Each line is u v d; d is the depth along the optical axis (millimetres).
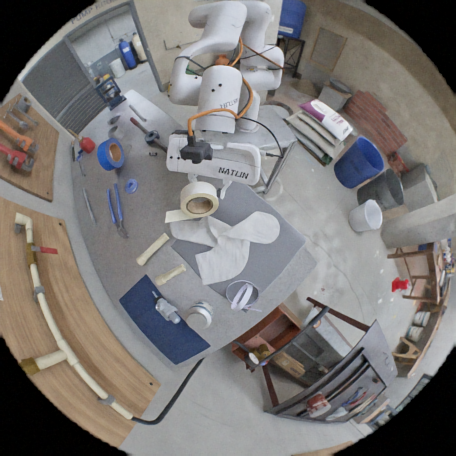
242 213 443
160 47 999
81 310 221
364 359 311
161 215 446
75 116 927
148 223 441
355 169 1081
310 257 411
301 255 413
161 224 440
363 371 275
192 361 335
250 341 557
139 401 116
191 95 223
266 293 391
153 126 542
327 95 1543
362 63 697
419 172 931
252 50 253
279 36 947
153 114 565
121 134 523
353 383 248
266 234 426
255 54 270
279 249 418
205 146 201
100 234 434
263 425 179
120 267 408
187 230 427
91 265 403
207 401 259
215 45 155
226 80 173
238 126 642
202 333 363
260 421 208
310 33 801
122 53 1711
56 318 122
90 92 872
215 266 408
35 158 208
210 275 402
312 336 871
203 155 199
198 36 1096
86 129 605
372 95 1033
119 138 526
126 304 375
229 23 111
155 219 444
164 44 980
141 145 517
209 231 430
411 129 771
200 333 363
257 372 678
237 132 644
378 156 963
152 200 458
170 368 322
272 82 381
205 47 154
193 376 363
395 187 949
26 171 153
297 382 800
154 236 432
